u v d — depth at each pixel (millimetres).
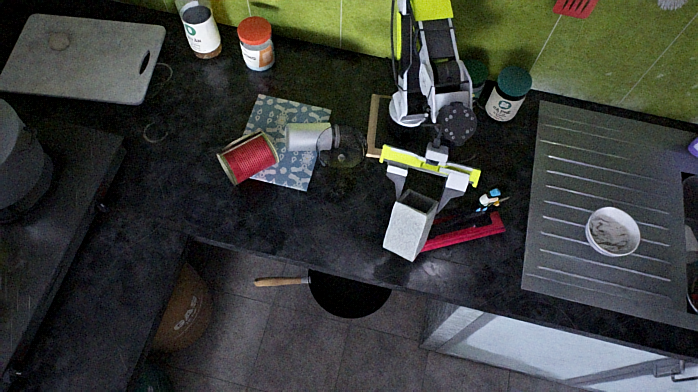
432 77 877
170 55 1359
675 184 1232
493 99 1243
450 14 910
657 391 1550
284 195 1193
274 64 1356
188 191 1190
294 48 1381
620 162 1254
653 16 1061
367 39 1328
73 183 1101
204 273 1946
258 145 1149
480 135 1279
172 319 1488
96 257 1116
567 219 1184
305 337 1855
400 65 1080
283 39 1393
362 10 1242
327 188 1204
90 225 1147
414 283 1112
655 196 1216
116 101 1280
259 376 1793
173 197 1183
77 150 1135
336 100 1312
